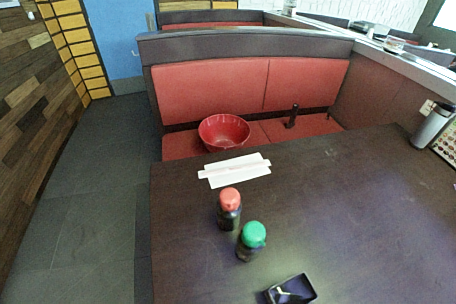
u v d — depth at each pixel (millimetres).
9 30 1062
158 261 414
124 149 1732
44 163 1393
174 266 408
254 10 2097
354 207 527
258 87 1106
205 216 510
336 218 503
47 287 843
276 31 915
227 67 972
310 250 440
